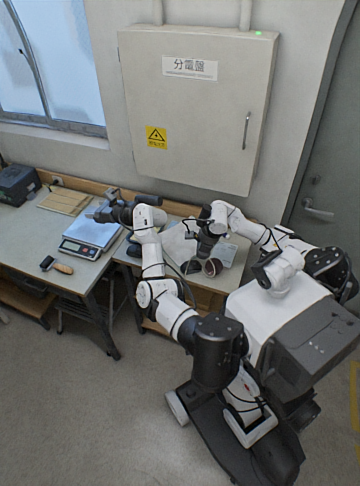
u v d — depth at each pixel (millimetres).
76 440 1506
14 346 1883
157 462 1440
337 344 624
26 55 1411
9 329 1972
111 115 1325
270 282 666
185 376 1774
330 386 1708
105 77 1204
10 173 1623
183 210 1532
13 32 1354
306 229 1539
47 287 1340
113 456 1457
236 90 923
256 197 1349
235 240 1444
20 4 1233
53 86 1459
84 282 1263
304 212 1472
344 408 1616
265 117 1048
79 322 2031
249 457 1325
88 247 1365
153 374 1782
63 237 1413
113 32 1060
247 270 1727
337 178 1288
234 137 1034
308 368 589
